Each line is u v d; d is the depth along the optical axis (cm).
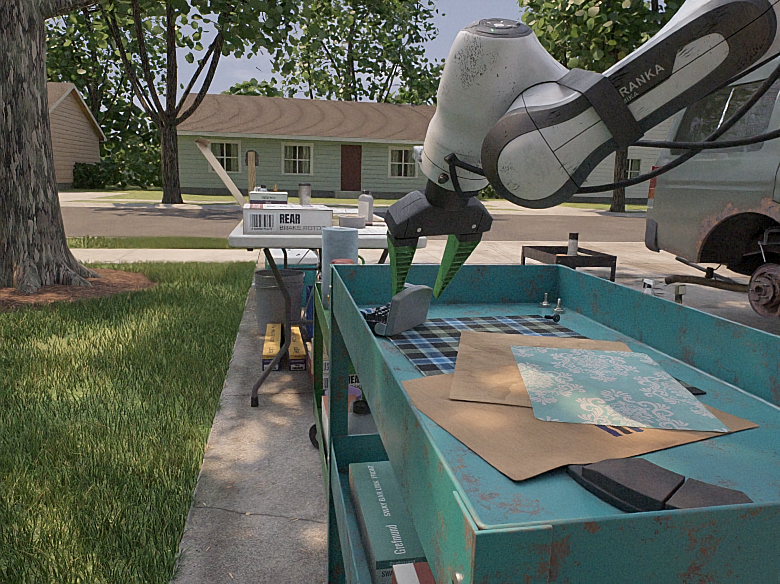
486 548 24.9
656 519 26.6
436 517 32.1
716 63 46.6
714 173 355.8
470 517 25.8
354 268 99.0
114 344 321.1
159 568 143.3
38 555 145.8
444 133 65.3
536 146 52.9
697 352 70.6
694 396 60.8
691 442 50.7
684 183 381.5
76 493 171.6
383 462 99.5
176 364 284.9
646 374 66.6
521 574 25.4
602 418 54.4
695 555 27.4
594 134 51.5
